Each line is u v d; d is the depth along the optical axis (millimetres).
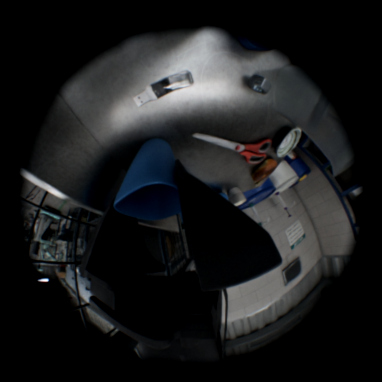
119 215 62
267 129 107
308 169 535
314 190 599
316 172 509
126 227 66
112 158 96
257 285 590
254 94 55
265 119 89
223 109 80
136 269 57
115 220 57
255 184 336
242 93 57
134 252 63
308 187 706
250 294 553
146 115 70
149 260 76
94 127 50
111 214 54
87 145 52
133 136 86
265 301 429
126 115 60
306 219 734
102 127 57
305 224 711
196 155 146
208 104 73
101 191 72
